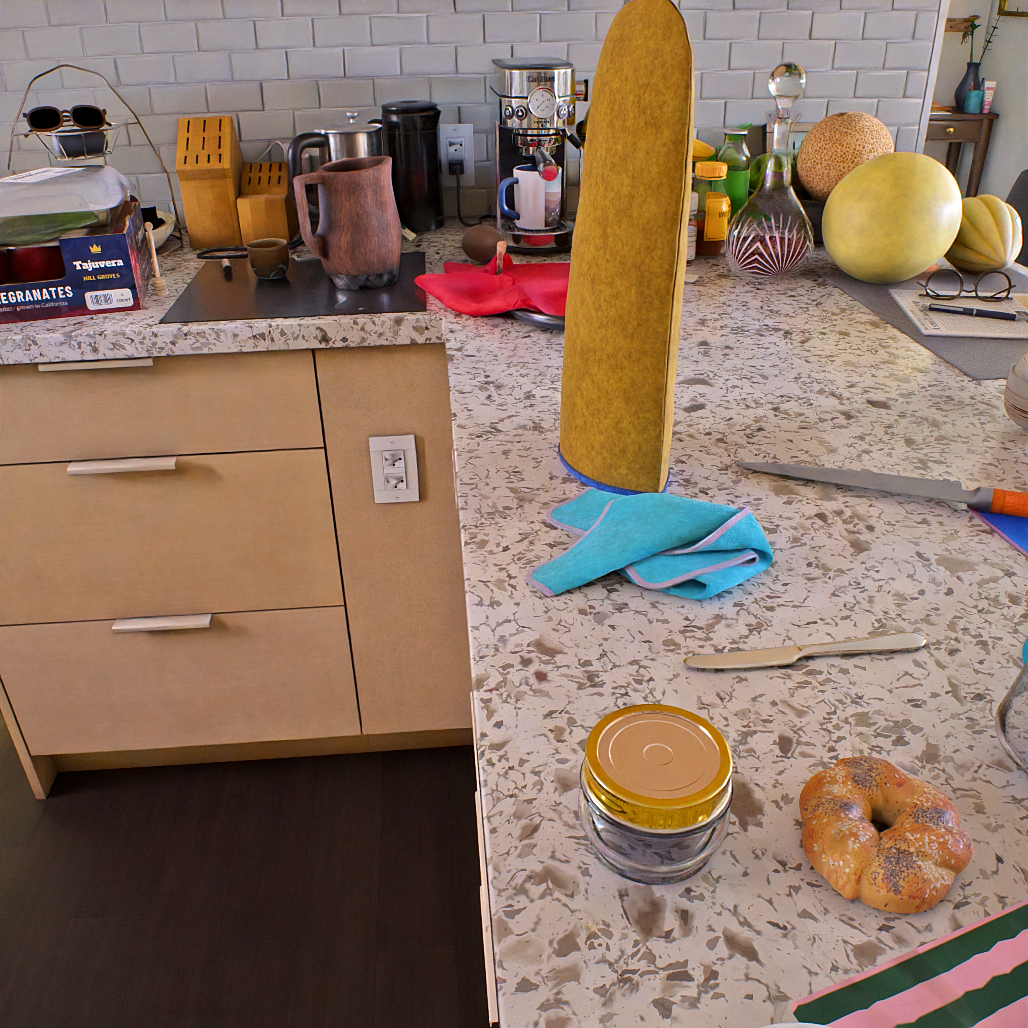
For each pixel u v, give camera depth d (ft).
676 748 1.545
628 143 2.270
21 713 5.257
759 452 2.955
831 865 1.492
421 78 5.577
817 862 1.521
